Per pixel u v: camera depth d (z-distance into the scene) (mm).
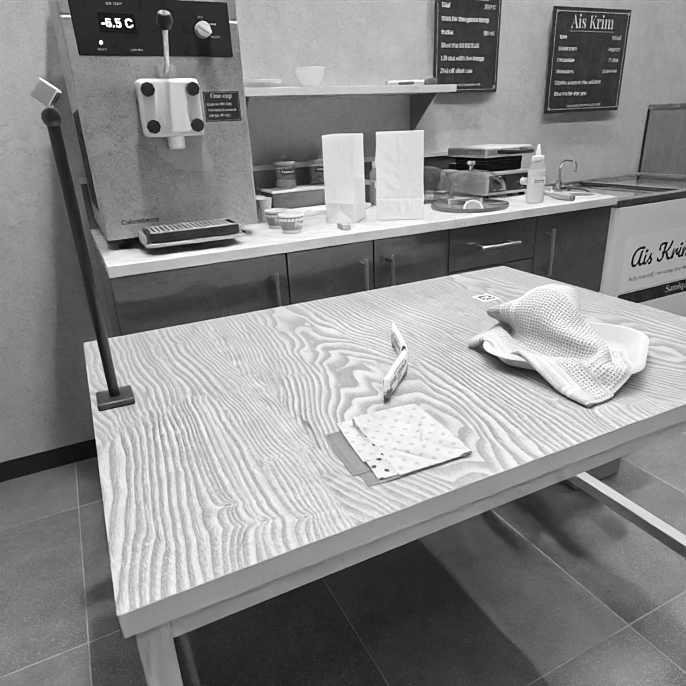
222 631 1376
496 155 2089
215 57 1444
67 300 1930
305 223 1788
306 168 2147
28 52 1663
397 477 709
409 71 2233
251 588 592
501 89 2458
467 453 753
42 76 1696
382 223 1721
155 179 1472
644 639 1305
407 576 1514
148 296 1406
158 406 930
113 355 1157
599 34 2575
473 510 731
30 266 1845
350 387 965
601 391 882
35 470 2065
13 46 1642
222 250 1440
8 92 1672
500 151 2070
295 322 1302
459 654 1288
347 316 1326
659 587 1444
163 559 595
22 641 1378
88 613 1448
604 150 2860
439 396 918
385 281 1718
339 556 649
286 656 1303
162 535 631
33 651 1349
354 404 905
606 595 1427
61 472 2064
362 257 1653
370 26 2103
